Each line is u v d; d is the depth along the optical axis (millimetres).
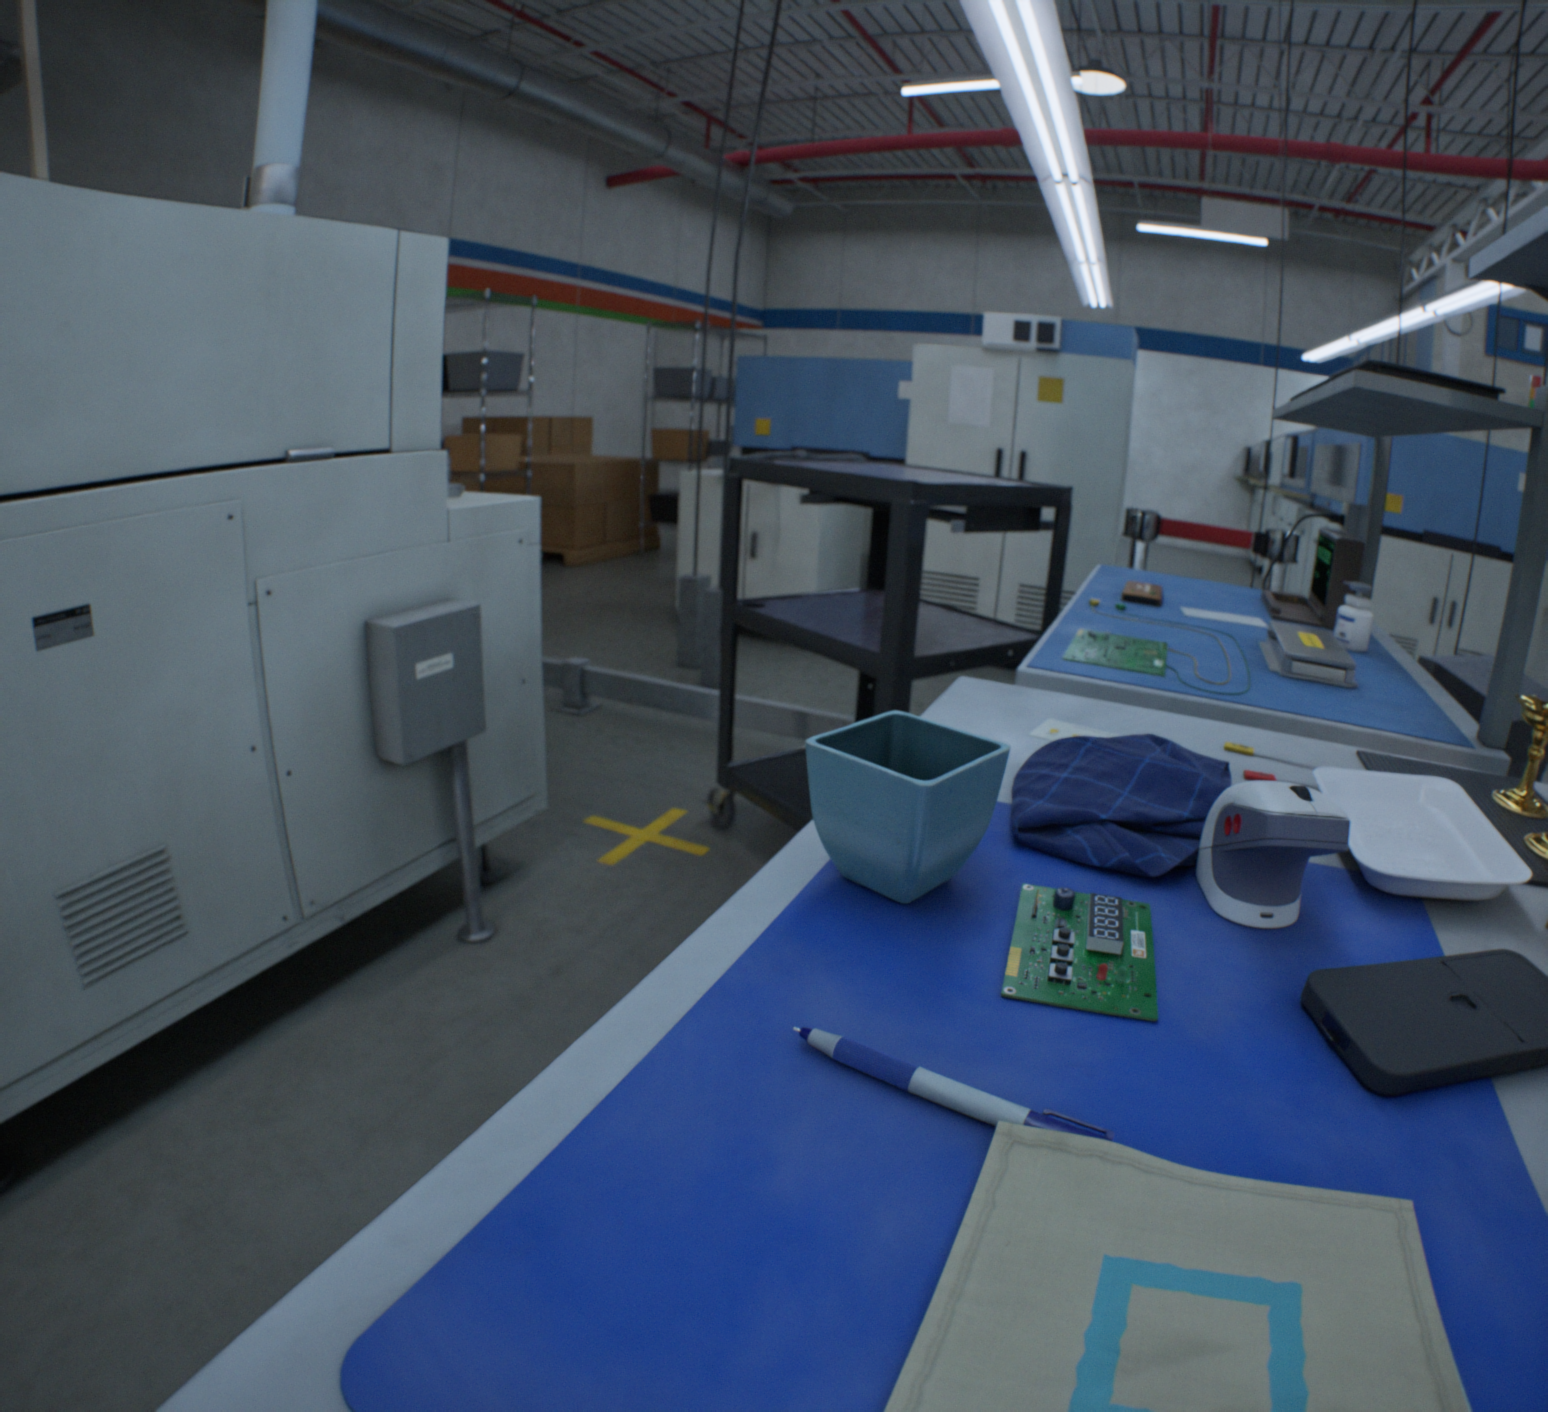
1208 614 1458
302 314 1298
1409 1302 225
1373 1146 304
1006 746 512
